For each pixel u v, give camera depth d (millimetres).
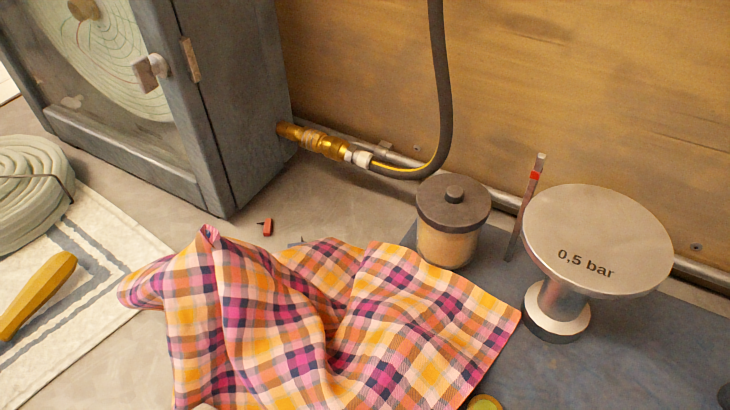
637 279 294
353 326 382
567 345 382
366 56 521
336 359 375
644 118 408
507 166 518
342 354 374
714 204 425
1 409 417
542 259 306
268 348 356
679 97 383
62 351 453
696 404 349
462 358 353
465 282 412
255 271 367
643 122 411
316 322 375
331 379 346
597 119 430
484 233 463
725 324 392
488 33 431
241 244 386
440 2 386
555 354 378
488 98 475
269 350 354
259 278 368
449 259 412
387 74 522
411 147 575
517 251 447
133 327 471
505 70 446
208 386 393
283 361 343
